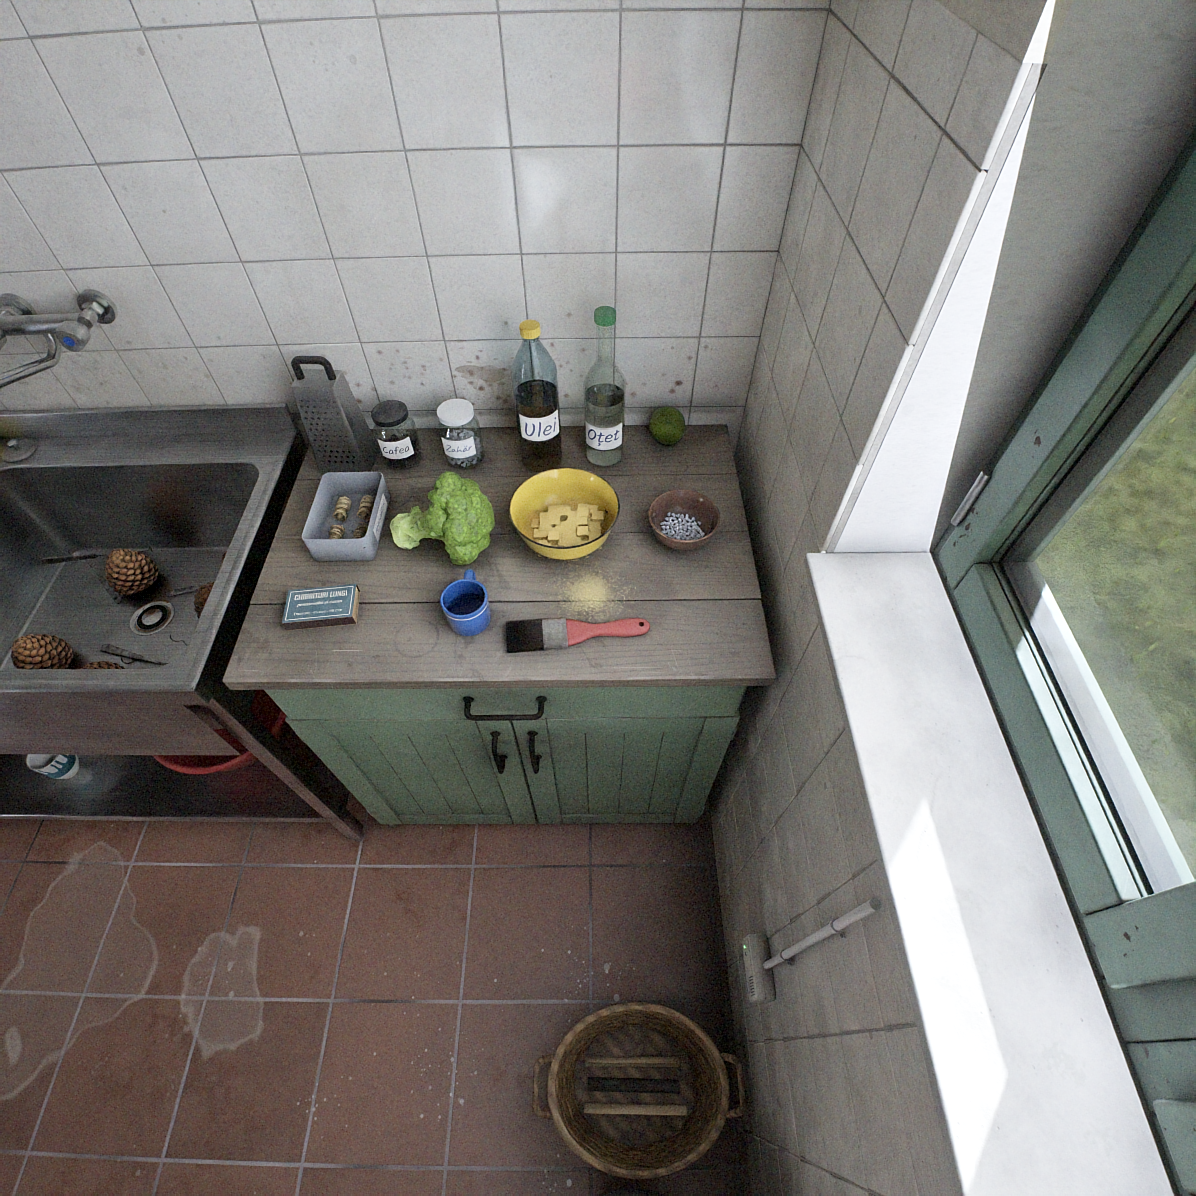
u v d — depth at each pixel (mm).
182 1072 1386
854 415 739
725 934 1517
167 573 1394
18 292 1068
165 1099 1357
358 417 1178
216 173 928
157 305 1093
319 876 1632
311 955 1525
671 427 1210
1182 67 428
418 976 1498
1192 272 452
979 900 603
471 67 831
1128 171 484
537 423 1127
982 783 670
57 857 1661
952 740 699
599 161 923
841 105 753
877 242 668
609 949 1527
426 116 875
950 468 737
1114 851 536
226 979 1495
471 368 1203
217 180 936
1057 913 594
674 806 1528
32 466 1252
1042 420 605
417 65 828
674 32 801
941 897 605
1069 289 562
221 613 1031
